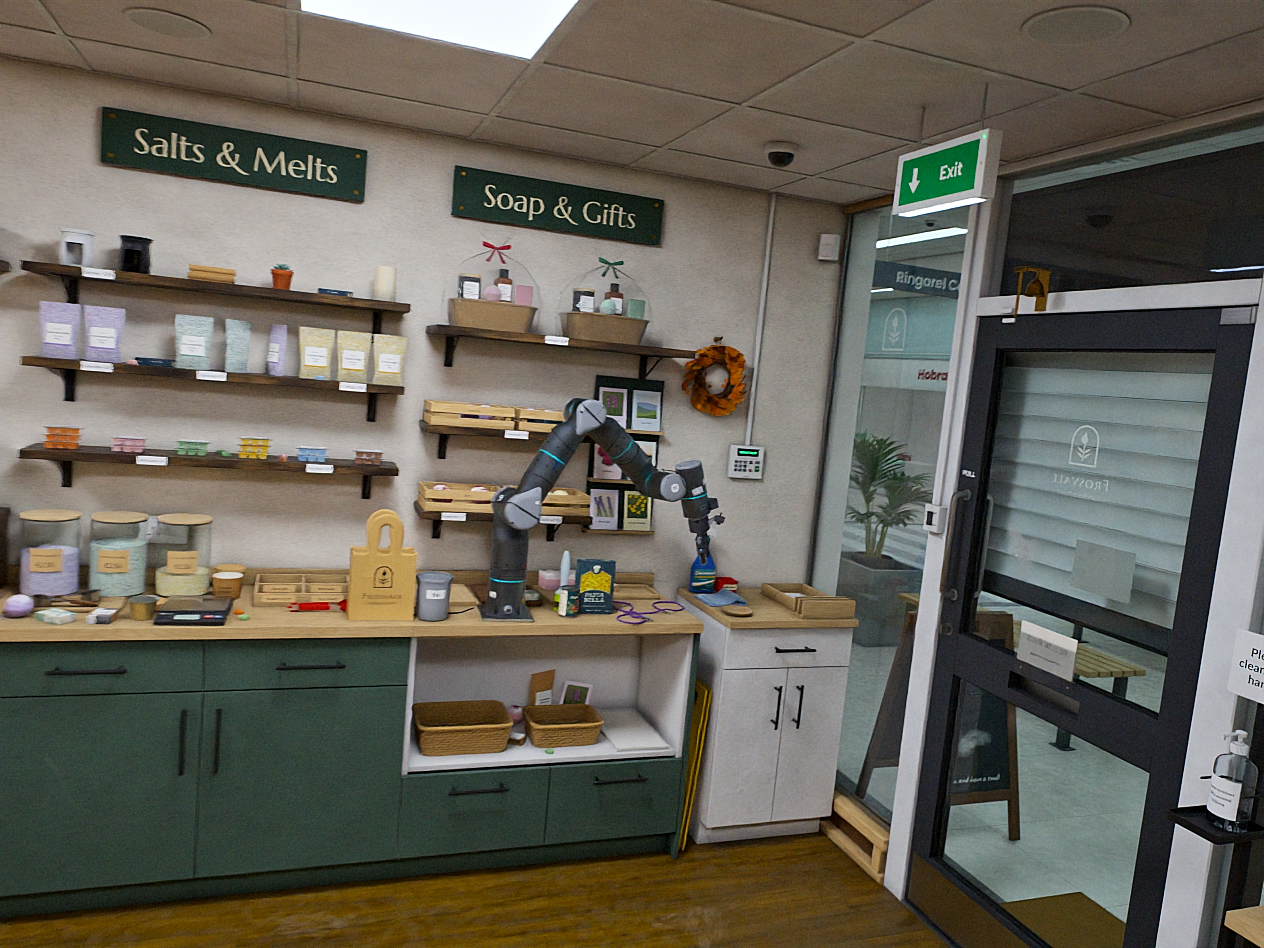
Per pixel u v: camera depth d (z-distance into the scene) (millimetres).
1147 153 7315
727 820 3427
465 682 3476
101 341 2836
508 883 3096
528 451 3480
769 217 3687
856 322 3899
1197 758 2208
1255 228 2234
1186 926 2212
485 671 3498
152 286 2940
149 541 3042
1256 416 2116
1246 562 2120
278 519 3204
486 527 3462
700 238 3608
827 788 3565
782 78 2329
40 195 2843
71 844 2650
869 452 6537
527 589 3418
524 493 2962
